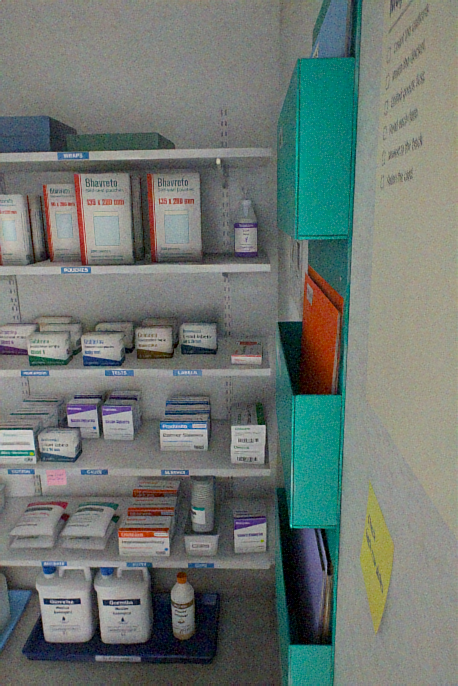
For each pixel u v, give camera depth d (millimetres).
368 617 417
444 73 244
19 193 1796
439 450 254
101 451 1718
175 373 1514
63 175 1775
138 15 1642
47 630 1916
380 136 368
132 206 1483
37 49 1679
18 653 1889
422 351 275
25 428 1625
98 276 1858
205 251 1821
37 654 1832
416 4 285
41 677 1790
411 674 304
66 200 1537
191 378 1941
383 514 368
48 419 1735
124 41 1663
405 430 310
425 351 271
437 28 253
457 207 229
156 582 2172
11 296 1877
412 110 293
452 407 237
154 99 1702
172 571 2155
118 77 1690
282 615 705
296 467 533
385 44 353
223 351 1689
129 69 1683
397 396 326
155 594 2108
